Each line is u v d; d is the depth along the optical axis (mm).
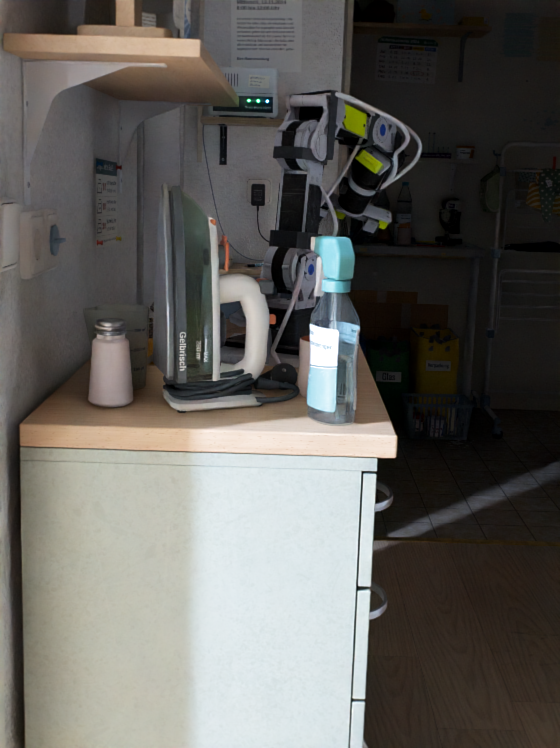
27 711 1268
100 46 1133
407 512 3651
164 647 1251
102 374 1277
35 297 1321
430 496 3843
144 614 1242
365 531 1223
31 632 1248
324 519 1218
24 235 1233
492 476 4127
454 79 5044
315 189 1657
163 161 2979
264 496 1213
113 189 1847
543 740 2192
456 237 4993
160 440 1198
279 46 3046
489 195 4699
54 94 1229
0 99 1134
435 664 2518
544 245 4889
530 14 4983
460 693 2380
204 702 1264
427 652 2580
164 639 1249
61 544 1226
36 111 1233
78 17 1529
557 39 5004
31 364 1312
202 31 3032
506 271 4813
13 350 1222
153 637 1248
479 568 3148
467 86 5050
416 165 5124
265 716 1268
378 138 1787
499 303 4847
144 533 1223
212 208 3143
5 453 1202
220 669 1256
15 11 1183
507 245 5069
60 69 1223
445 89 5053
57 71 1224
